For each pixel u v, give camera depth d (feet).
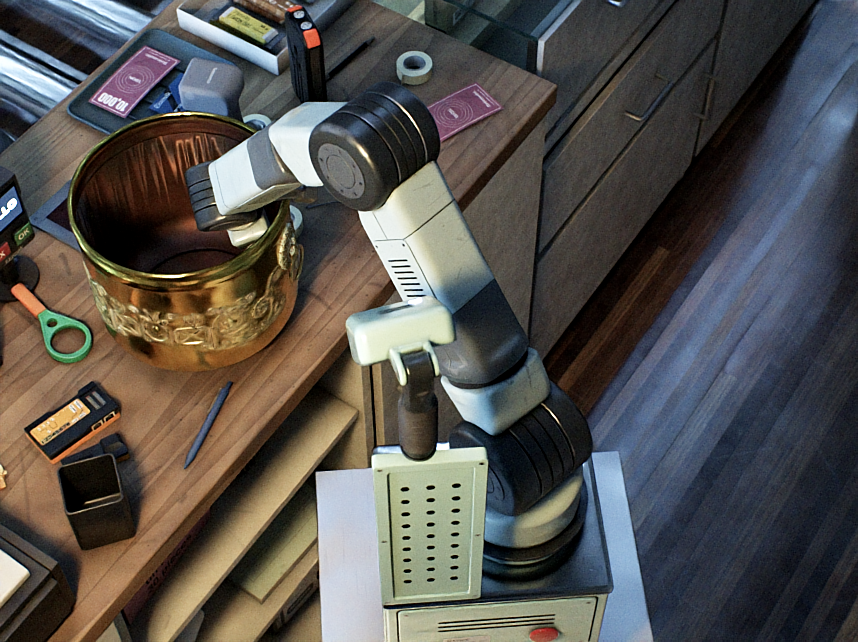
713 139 11.401
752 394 10.002
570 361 10.181
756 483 9.592
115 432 6.219
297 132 4.776
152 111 7.313
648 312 10.422
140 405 6.298
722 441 9.784
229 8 7.599
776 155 11.294
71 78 11.649
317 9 7.740
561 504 5.208
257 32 7.490
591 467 5.643
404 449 4.523
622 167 9.381
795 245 10.767
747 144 11.365
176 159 6.397
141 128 6.170
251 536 6.984
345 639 6.070
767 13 10.793
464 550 5.023
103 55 12.035
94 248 6.322
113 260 6.553
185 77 6.579
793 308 10.428
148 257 6.645
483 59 7.522
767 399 9.977
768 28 11.037
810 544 9.326
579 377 10.101
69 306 6.617
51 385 6.364
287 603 7.831
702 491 9.562
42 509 6.004
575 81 8.084
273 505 7.082
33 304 6.550
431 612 5.388
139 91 7.348
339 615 6.134
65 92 10.953
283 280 6.117
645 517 9.454
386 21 7.698
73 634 5.678
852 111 11.560
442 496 4.709
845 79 11.769
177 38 7.567
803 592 9.130
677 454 9.729
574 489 5.240
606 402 9.978
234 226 5.628
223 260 6.656
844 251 10.728
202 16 7.719
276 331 6.272
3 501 6.028
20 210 6.359
